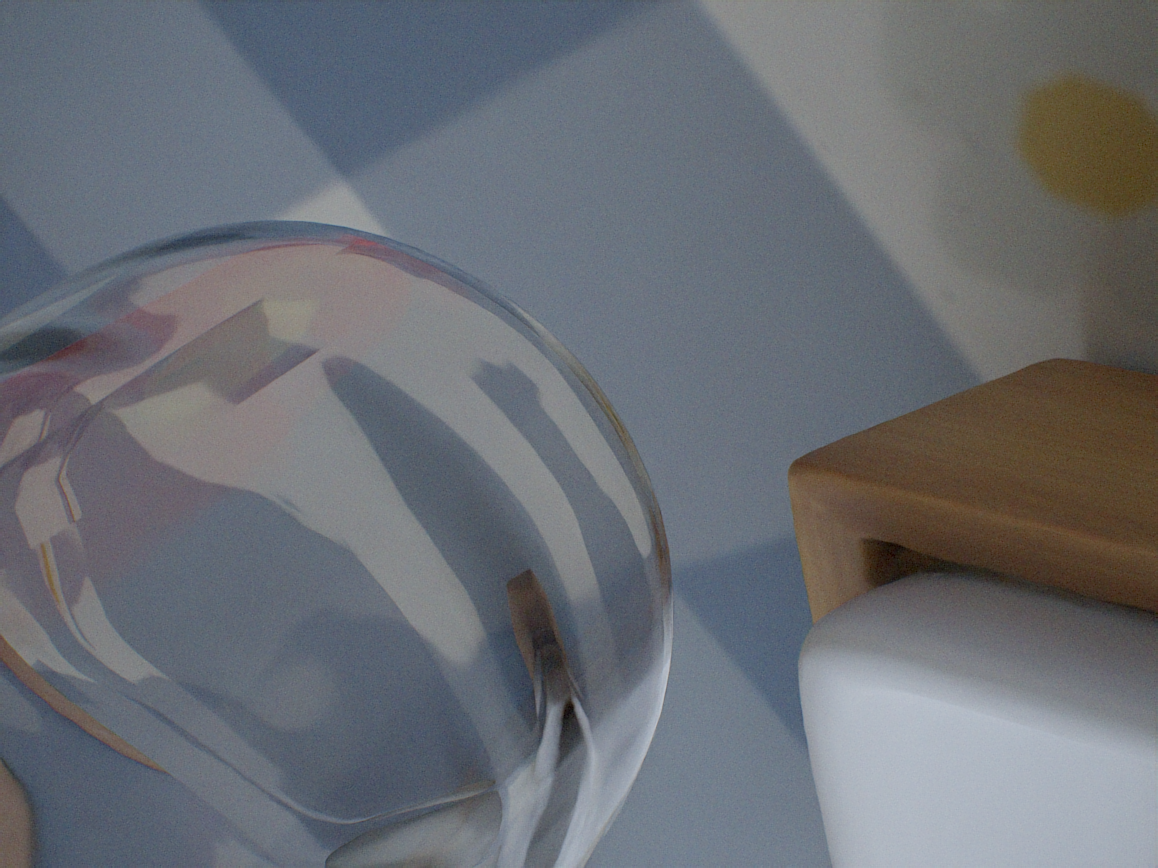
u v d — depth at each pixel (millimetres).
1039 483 213
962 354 251
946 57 228
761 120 245
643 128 255
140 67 293
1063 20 218
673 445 285
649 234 264
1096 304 237
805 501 220
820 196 247
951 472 216
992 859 237
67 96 304
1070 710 199
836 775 222
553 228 272
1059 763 235
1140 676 200
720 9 239
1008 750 230
